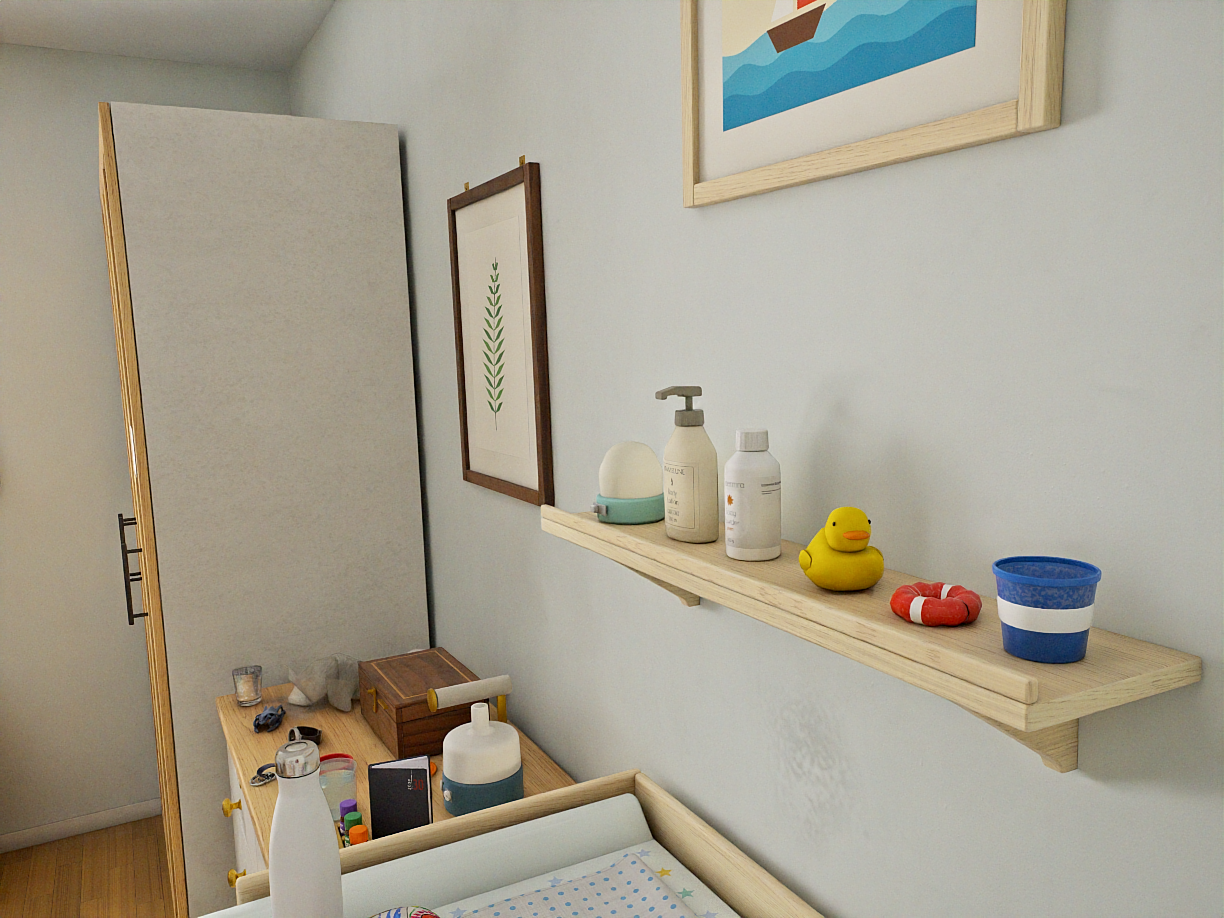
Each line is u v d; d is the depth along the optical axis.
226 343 2.034
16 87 2.947
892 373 0.894
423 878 1.164
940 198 0.827
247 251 2.034
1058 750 0.744
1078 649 0.654
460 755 1.450
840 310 0.949
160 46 2.979
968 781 0.859
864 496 0.943
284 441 2.108
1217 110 0.623
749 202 1.065
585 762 1.602
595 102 1.361
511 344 1.695
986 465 0.808
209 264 2.003
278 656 2.150
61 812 3.207
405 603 2.272
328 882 0.995
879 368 0.909
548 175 1.522
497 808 1.271
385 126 2.139
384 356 2.189
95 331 3.104
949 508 0.848
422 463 2.297
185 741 2.079
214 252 2.005
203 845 2.119
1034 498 0.769
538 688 1.760
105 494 3.165
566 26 1.420
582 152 1.411
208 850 2.125
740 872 1.132
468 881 1.178
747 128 1.038
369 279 2.156
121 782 3.280
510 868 1.202
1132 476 0.695
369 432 2.191
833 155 0.910
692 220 1.169
